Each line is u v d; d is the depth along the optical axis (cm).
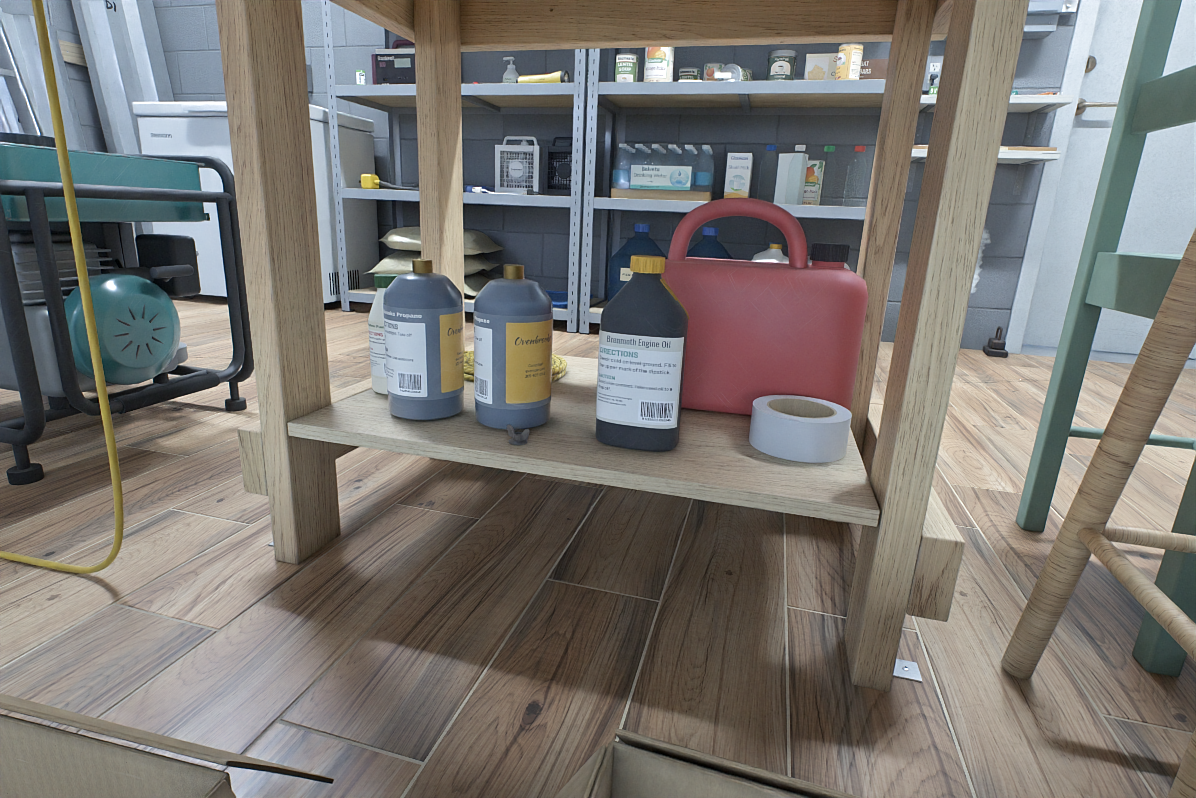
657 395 70.6
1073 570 61.8
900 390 58.7
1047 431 97.2
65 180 63.5
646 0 98.1
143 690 60.7
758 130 258.7
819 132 252.9
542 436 76.4
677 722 59.7
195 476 107.8
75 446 118.3
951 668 68.8
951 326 54.6
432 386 78.4
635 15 99.0
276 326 74.3
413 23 100.0
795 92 211.0
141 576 78.8
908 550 60.4
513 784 52.5
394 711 59.5
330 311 279.4
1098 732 60.8
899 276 258.0
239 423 134.3
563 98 255.3
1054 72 227.7
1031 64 228.9
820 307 81.3
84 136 305.8
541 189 277.7
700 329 85.7
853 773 55.0
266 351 75.3
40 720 56.7
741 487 64.3
